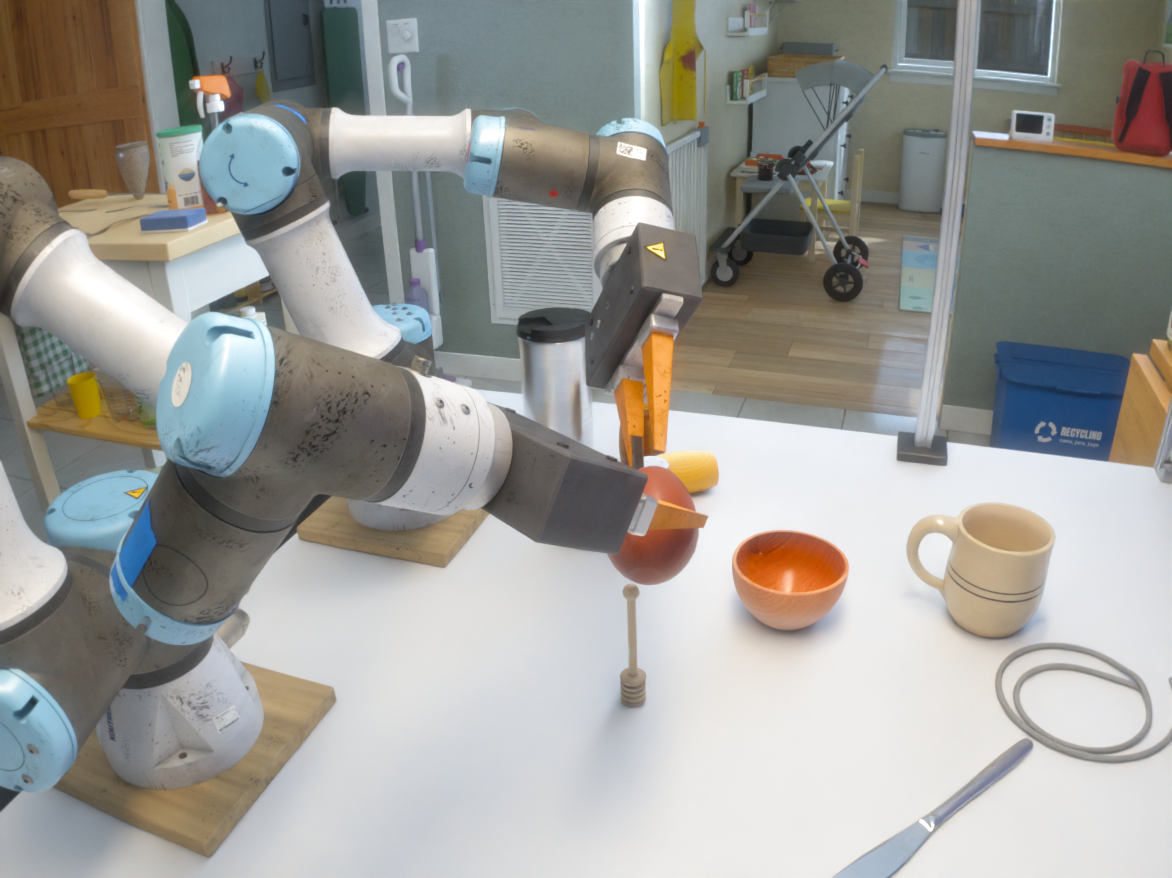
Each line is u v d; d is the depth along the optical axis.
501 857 0.556
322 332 0.703
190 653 0.579
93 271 0.441
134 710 0.564
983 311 2.568
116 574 0.382
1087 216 2.342
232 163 0.617
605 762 0.632
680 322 0.603
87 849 0.545
